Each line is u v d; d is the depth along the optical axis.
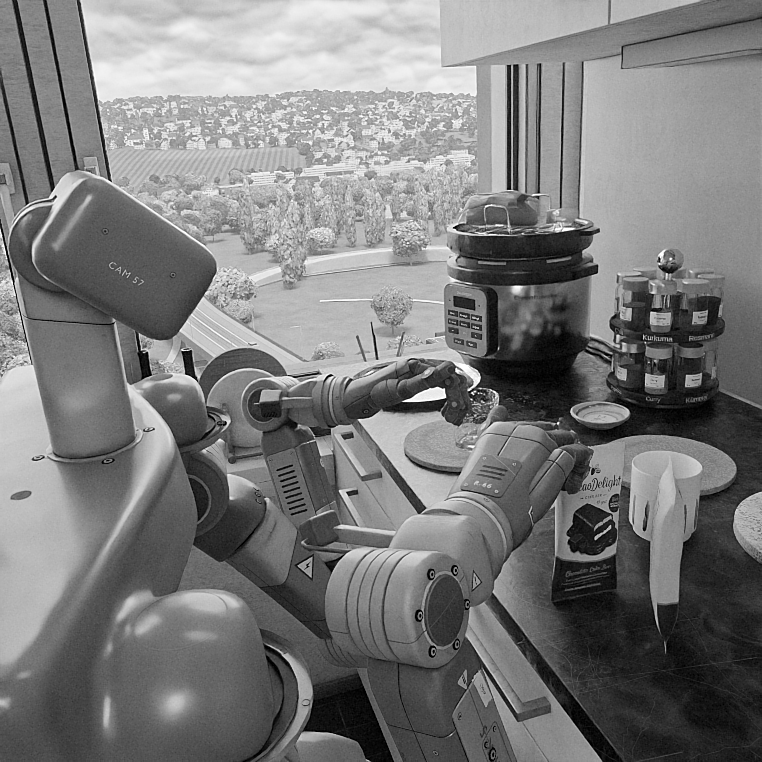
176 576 0.490
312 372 1.994
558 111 1.958
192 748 0.340
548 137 1.972
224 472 0.774
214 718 0.344
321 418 0.861
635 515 0.890
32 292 0.485
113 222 0.428
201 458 0.756
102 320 0.509
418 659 0.404
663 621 0.692
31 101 1.597
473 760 0.439
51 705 0.317
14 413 0.624
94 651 0.358
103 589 0.384
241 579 1.742
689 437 1.160
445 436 1.198
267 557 0.807
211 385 1.754
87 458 0.520
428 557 0.419
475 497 0.500
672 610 0.689
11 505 0.461
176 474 0.536
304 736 0.461
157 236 0.442
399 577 0.411
